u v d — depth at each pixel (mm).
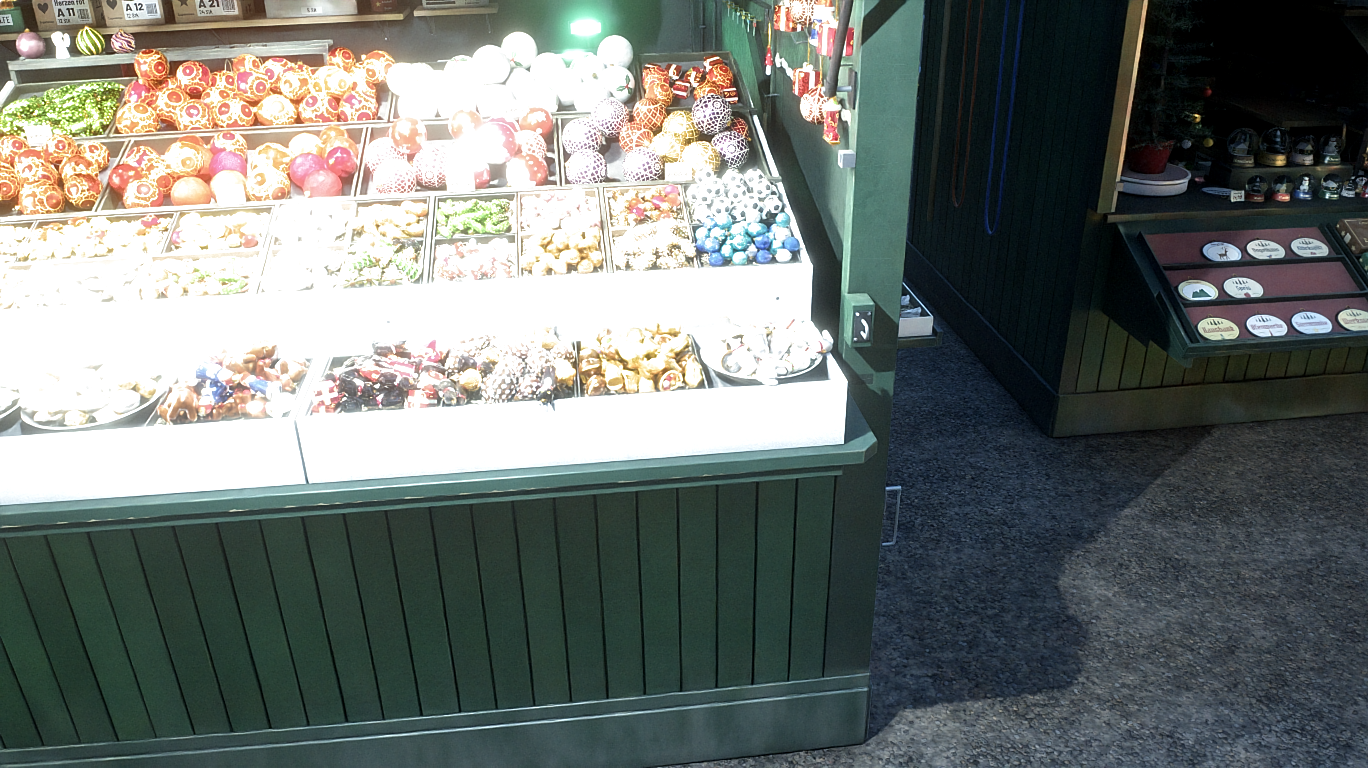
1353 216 3239
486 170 1963
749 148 2155
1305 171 3421
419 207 1874
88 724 2029
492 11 3685
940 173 4396
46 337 1684
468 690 2111
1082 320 3342
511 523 1949
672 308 1808
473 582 1997
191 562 1897
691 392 1596
